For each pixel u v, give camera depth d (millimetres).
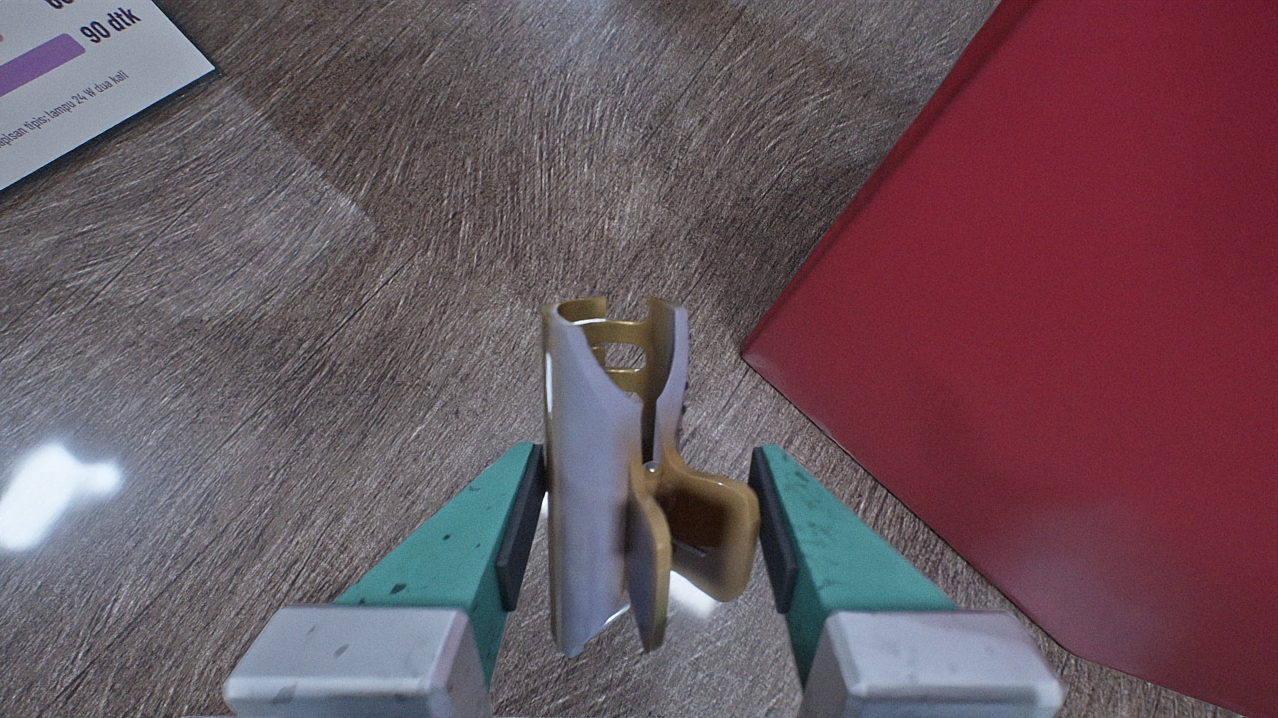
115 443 299
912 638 64
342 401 313
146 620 276
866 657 61
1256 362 108
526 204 356
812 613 75
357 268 337
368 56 382
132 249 331
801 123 388
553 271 344
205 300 325
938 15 425
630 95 386
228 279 330
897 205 146
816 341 239
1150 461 148
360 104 370
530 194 359
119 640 273
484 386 321
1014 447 189
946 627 65
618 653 285
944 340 173
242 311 325
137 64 335
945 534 298
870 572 77
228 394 311
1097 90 94
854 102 396
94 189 341
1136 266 111
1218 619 178
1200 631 190
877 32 416
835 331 220
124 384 309
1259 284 97
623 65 393
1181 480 145
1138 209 103
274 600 282
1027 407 168
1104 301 122
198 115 360
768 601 297
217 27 381
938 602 72
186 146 353
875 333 200
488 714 76
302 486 299
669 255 352
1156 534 169
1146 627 215
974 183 124
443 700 60
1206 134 87
